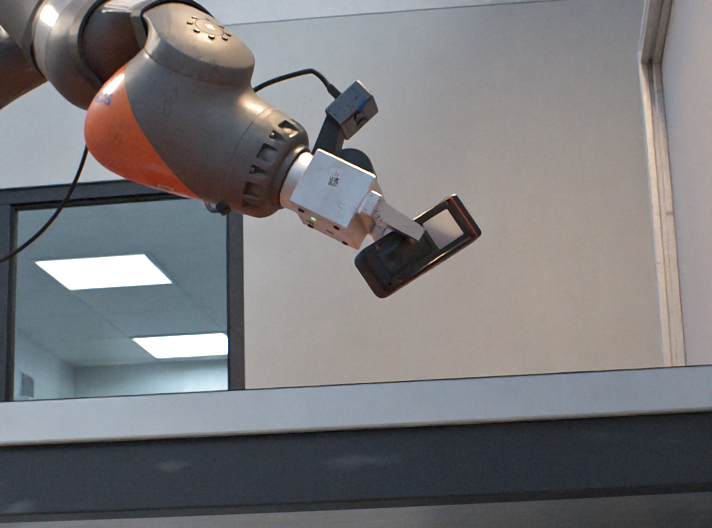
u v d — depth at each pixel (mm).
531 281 4596
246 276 4687
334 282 4655
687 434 1017
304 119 4783
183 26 1358
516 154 4690
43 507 1044
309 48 4836
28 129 4871
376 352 4593
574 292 4575
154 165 1367
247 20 4880
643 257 4578
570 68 4736
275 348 4627
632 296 4555
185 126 1344
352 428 1033
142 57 1362
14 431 1047
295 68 4826
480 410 1023
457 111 4740
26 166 4842
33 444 1055
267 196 1363
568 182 4654
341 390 1034
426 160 4714
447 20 4812
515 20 4789
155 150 1357
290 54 4838
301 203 1342
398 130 4745
